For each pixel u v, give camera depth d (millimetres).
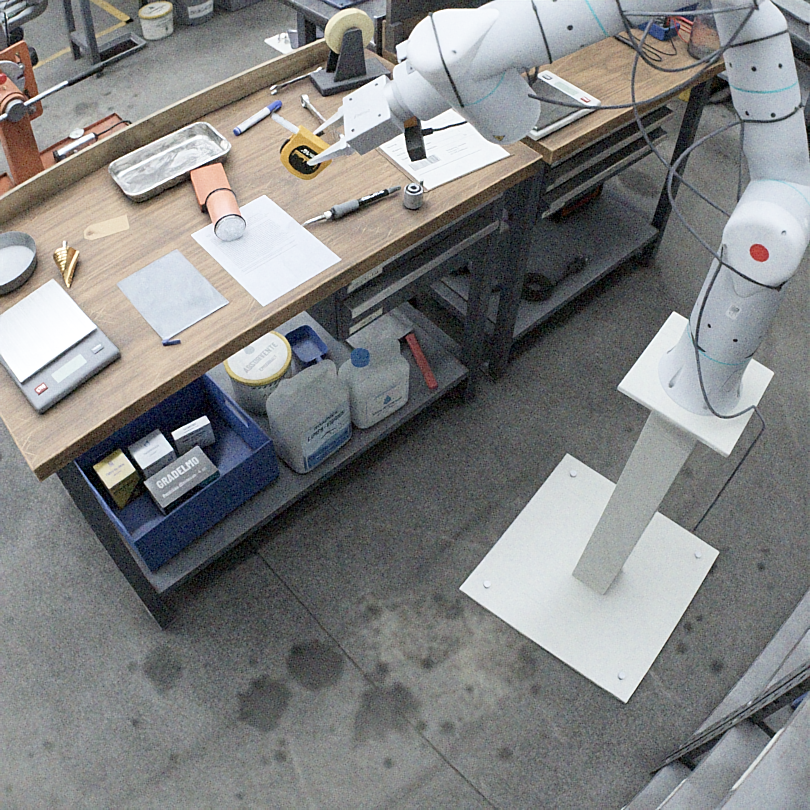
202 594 1962
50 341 1236
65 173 1495
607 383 2396
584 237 2518
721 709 1693
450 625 1941
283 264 1392
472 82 954
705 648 1907
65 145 2193
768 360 2476
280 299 1345
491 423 2298
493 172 1563
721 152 3142
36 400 1181
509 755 1748
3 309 1320
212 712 1782
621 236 2530
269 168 1551
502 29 899
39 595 1924
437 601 1978
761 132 974
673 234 2807
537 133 1615
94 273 1373
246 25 3630
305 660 1874
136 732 1734
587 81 1792
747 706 1322
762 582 2016
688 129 2225
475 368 2211
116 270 1378
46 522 2052
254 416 2076
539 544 2065
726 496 2174
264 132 1623
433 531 2093
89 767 1665
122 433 1888
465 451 2240
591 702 1827
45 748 1678
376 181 1533
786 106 936
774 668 1749
